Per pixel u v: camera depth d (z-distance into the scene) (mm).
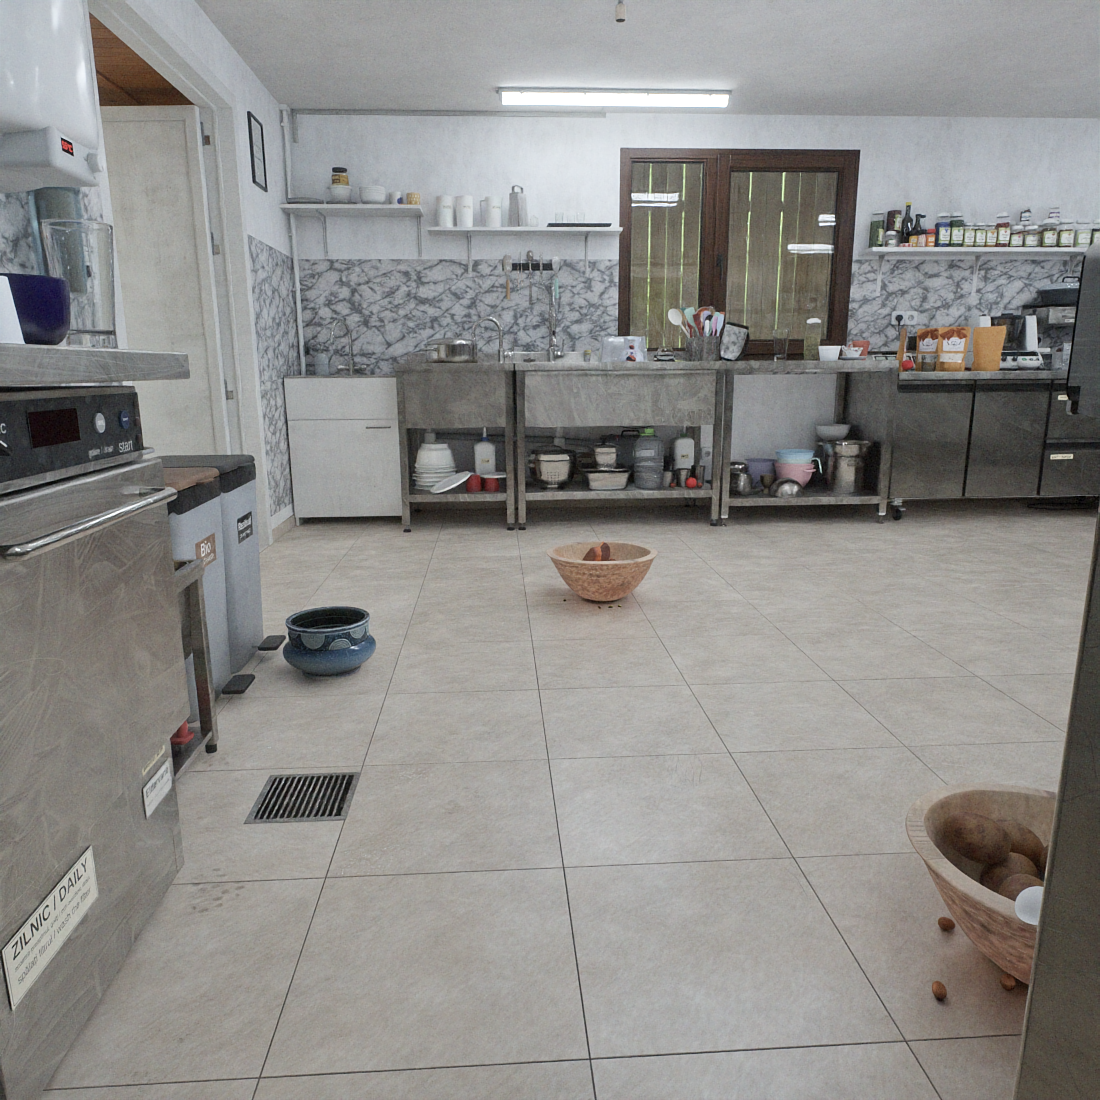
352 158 4746
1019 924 1051
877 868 1467
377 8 3370
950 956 1248
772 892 1403
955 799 1350
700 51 3854
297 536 4422
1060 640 2671
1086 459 4671
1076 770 241
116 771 1095
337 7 3358
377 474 4669
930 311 5143
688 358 4795
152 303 3884
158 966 1239
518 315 4995
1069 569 3593
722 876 1448
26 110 1315
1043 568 3614
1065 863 248
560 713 2136
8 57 1283
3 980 881
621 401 4424
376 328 4961
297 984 1201
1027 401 4574
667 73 4140
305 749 1943
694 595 3227
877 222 4915
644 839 1563
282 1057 1074
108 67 3467
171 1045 1094
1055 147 4972
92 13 2740
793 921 1329
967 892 1096
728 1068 1052
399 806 1687
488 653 2588
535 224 4719
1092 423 4626
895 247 4848
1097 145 4985
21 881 875
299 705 2197
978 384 4559
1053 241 4914
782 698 2221
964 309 5154
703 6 3373
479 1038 1102
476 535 4416
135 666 1159
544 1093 1018
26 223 2062
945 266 5087
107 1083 1036
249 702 2220
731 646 2636
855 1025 1119
